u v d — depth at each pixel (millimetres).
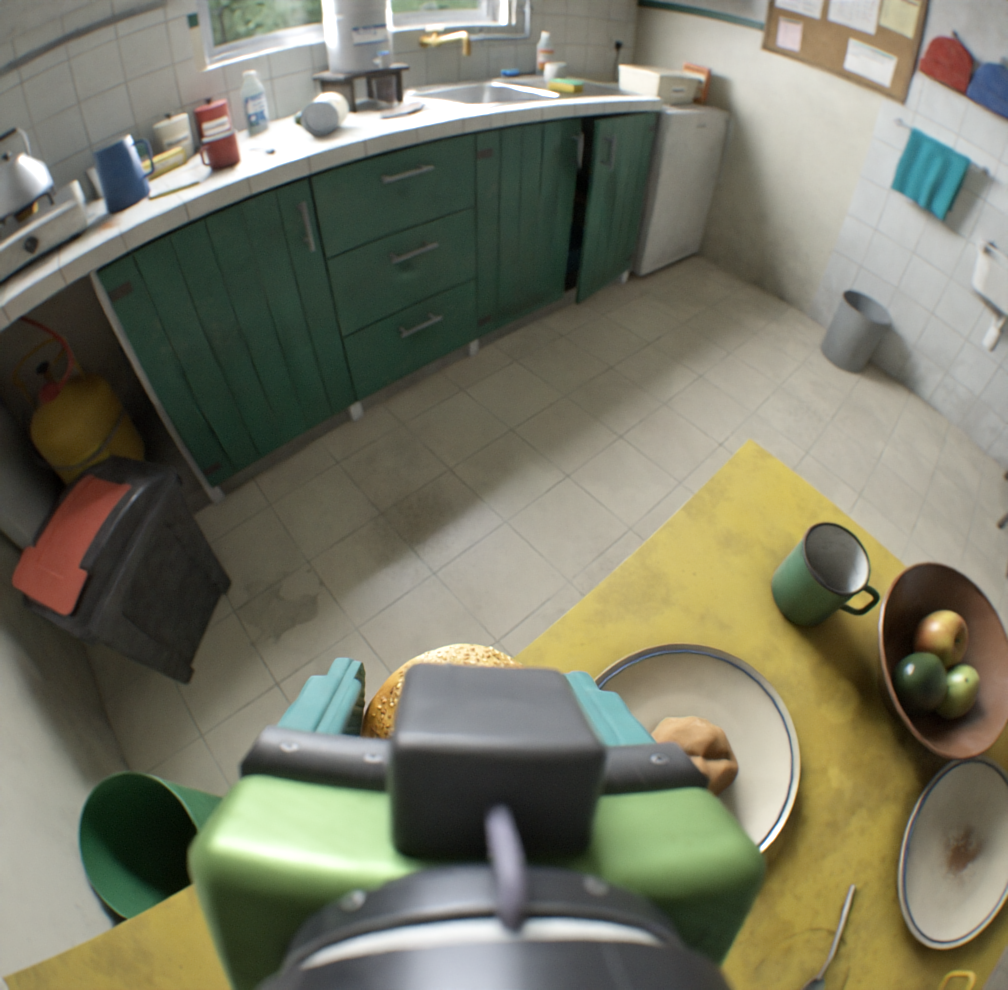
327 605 1278
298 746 92
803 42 1348
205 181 912
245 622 1235
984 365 1523
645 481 1544
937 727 380
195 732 1039
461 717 73
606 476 1553
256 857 56
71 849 528
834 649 463
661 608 501
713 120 1790
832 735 405
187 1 814
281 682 1143
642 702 436
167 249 888
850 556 464
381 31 1084
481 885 51
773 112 1700
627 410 1732
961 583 428
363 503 1479
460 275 1555
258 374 1276
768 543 548
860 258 1800
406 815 63
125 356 1357
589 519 1457
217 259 992
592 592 513
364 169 1094
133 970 235
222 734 1045
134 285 880
